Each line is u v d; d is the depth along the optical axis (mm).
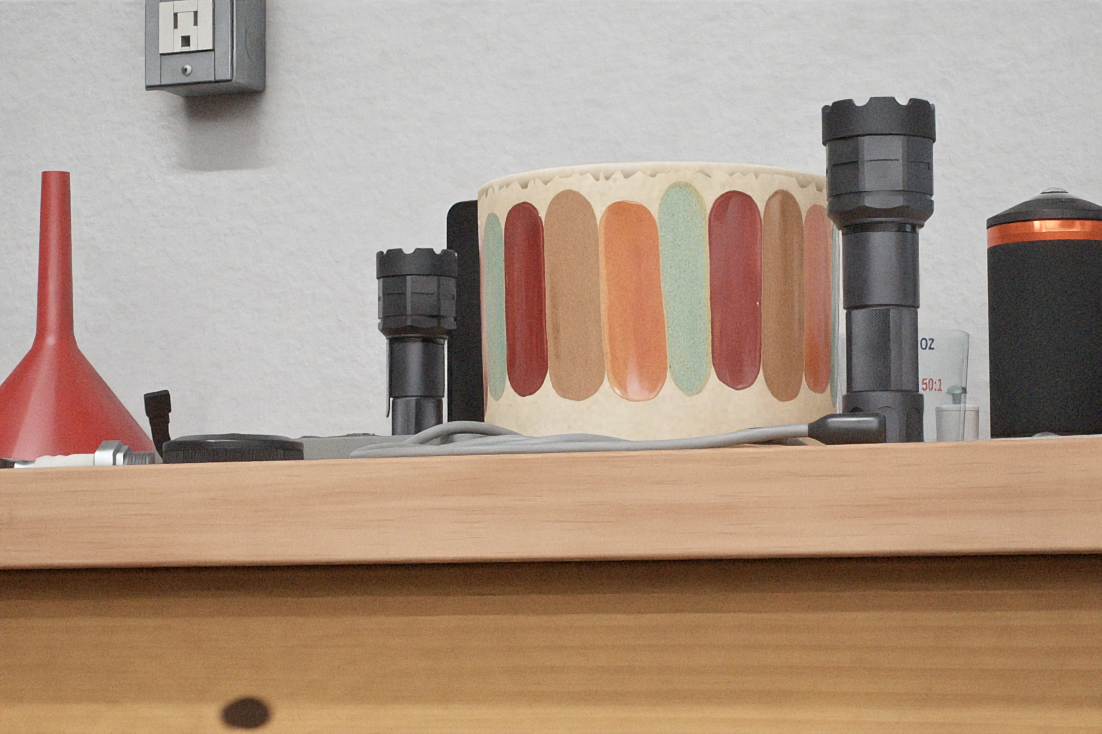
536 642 1045
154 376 1707
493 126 1641
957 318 1539
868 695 1000
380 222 1662
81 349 1725
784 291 1246
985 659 987
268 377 1680
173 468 1066
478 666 1052
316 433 1667
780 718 1011
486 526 1020
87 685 1109
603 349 1230
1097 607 974
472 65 1648
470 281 1576
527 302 1252
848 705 1003
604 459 1006
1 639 1123
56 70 1744
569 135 1624
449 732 1055
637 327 1227
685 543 994
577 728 1037
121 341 1716
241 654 1086
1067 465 949
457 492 1025
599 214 1233
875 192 1022
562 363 1239
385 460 1036
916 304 1030
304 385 1672
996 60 1540
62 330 1586
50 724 1113
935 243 1545
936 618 994
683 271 1228
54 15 1747
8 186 1751
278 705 1080
